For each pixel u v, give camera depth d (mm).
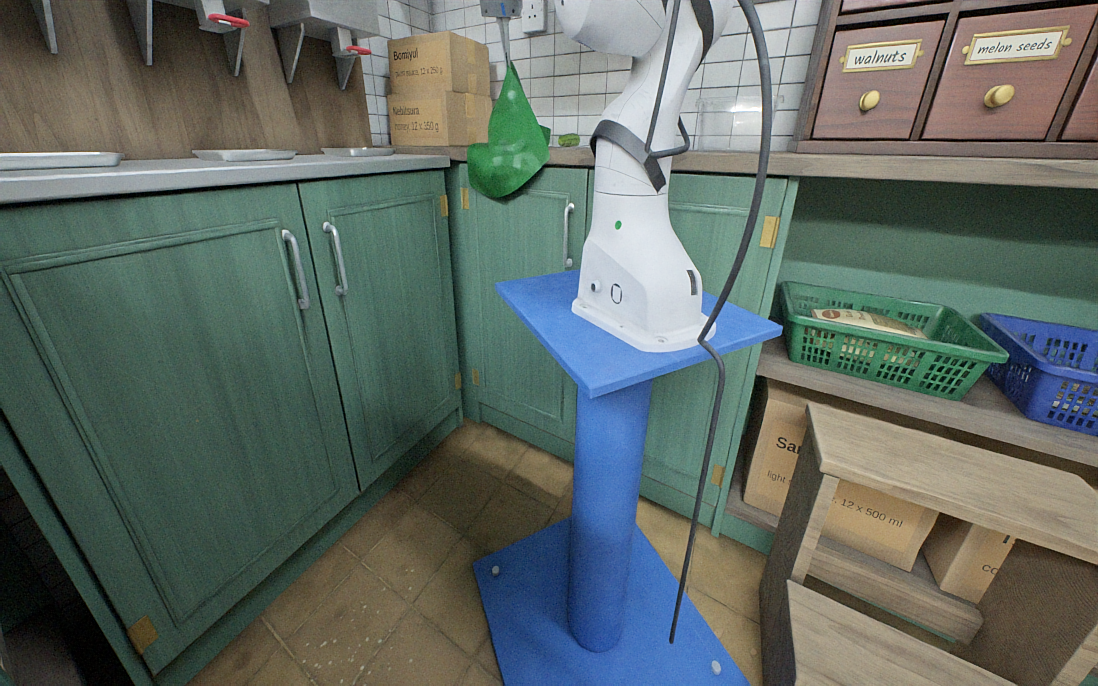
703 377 898
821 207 955
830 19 674
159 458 620
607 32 422
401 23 1313
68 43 677
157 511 629
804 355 880
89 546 566
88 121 711
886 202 889
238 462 728
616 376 404
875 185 890
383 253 948
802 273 1017
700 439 949
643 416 605
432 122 1171
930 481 571
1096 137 560
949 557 791
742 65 978
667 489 1094
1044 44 561
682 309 467
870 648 594
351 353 916
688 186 799
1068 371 627
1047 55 562
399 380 1067
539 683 740
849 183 914
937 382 736
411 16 1344
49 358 499
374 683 750
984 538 740
